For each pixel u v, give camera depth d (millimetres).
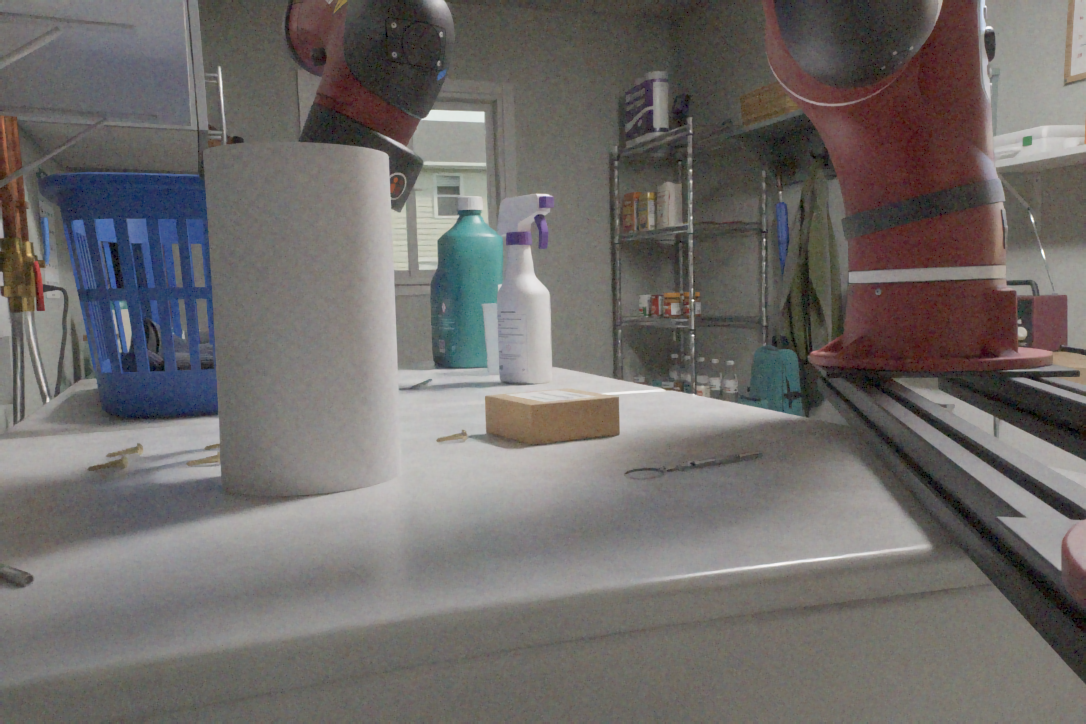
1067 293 2771
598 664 420
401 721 393
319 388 631
